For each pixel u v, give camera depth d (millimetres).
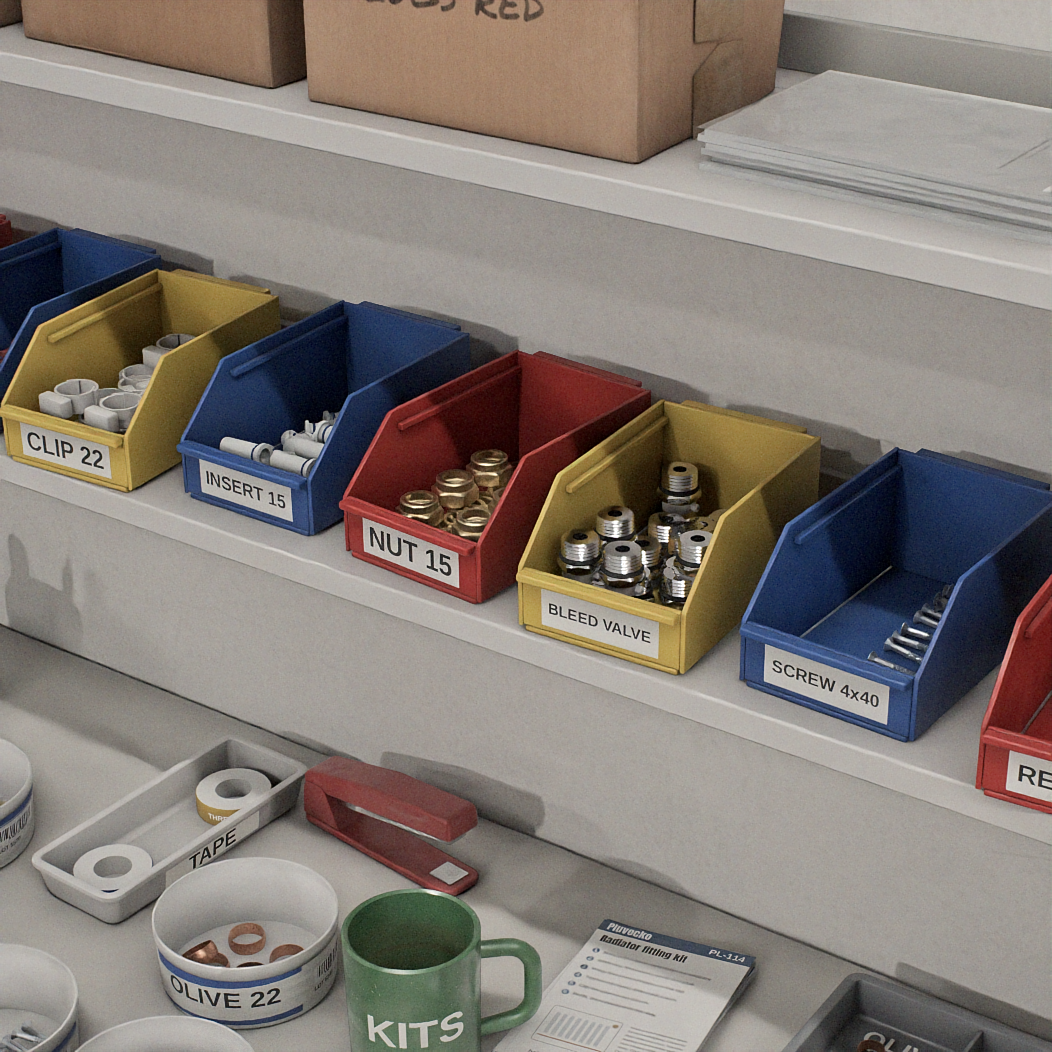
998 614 1140
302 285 1505
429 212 1417
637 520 1288
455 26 1096
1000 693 1050
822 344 1285
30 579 1806
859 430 1292
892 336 1256
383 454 1277
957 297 1223
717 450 1274
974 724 1115
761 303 1298
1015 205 974
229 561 1656
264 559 1296
